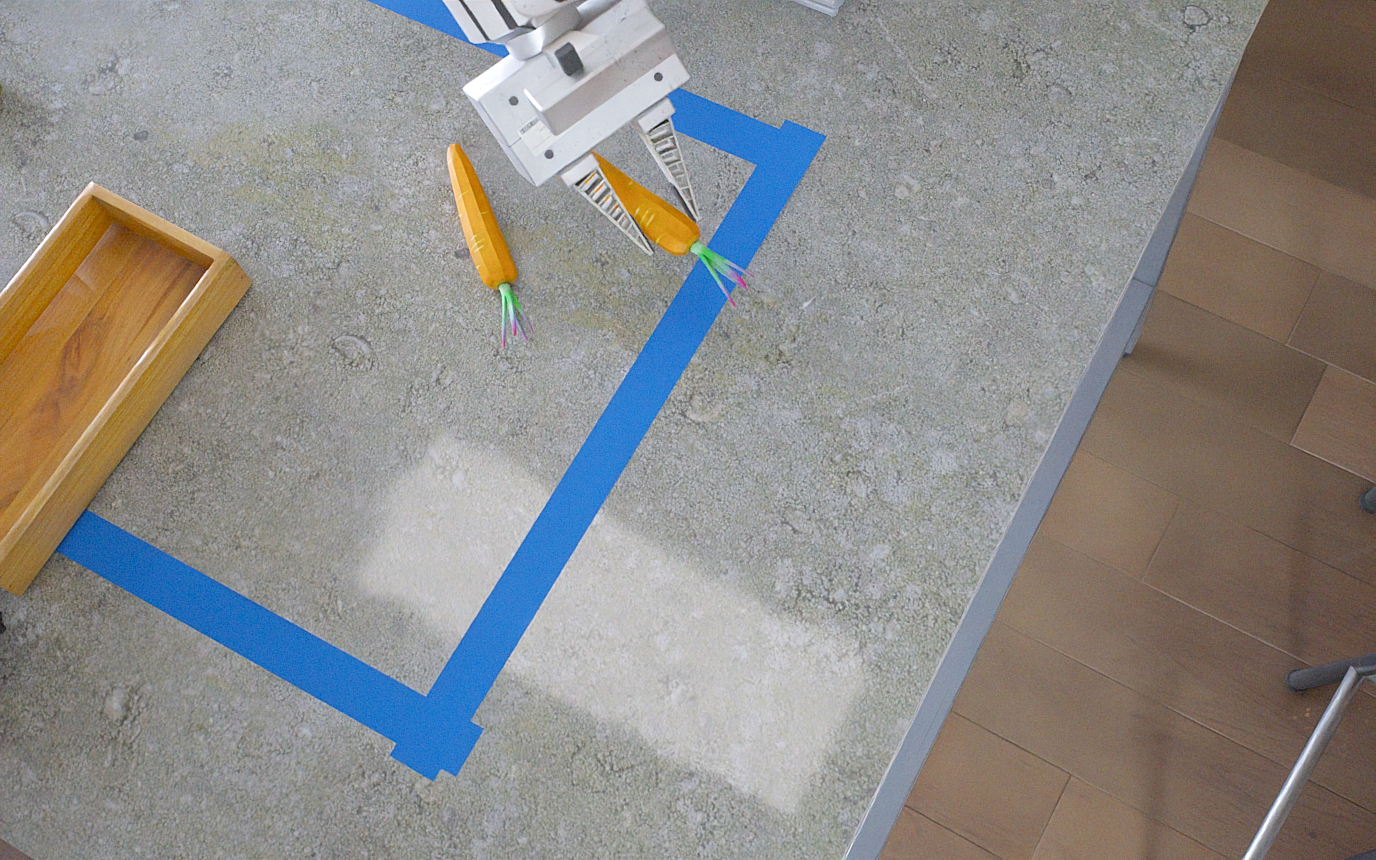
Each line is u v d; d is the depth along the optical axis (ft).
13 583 3.851
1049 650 6.380
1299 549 6.449
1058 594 6.467
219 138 4.407
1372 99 7.240
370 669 3.758
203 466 4.011
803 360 3.971
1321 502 6.518
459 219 4.229
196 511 3.963
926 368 3.931
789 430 3.900
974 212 4.092
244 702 3.755
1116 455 6.681
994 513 3.766
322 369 4.089
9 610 3.905
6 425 4.070
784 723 3.616
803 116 4.256
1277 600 6.373
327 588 3.850
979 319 3.970
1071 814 6.120
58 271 4.180
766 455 3.879
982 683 6.353
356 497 3.938
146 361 3.949
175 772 3.704
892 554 3.750
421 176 4.294
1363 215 7.013
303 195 4.306
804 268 4.074
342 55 4.480
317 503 3.941
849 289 4.038
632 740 3.633
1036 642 6.398
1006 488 3.788
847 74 4.296
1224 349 6.824
